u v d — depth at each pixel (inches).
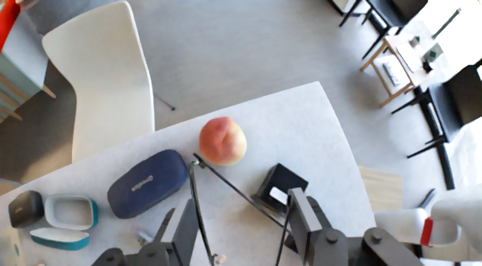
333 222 13.49
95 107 26.70
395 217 15.55
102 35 20.63
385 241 2.02
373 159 47.44
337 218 13.61
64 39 17.99
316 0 67.56
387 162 47.59
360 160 46.97
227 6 60.32
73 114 43.57
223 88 49.68
